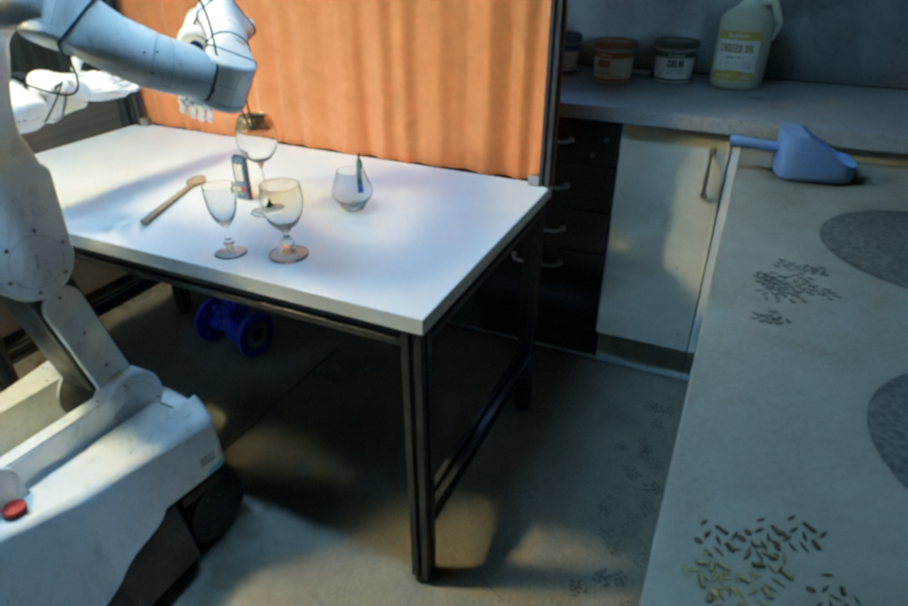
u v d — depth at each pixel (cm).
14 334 244.2
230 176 177.7
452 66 171.0
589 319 218.0
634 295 207.1
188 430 142.5
